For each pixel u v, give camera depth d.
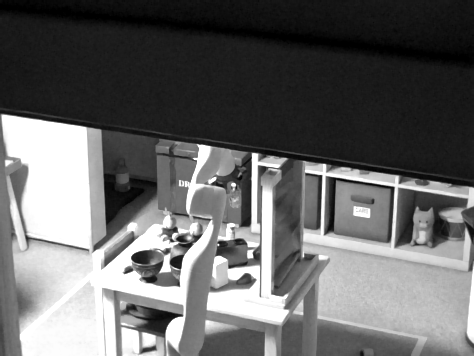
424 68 0.537
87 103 0.629
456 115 0.541
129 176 5.871
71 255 5.069
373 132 0.567
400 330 4.459
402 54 0.548
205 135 0.607
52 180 5.026
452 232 5.107
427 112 0.546
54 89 0.635
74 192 5.003
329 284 4.825
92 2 0.615
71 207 5.040
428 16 0.543
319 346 4.334
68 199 5.030
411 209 5.289
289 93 0.572
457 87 0.534
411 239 5.132
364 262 5.023
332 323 4.501
